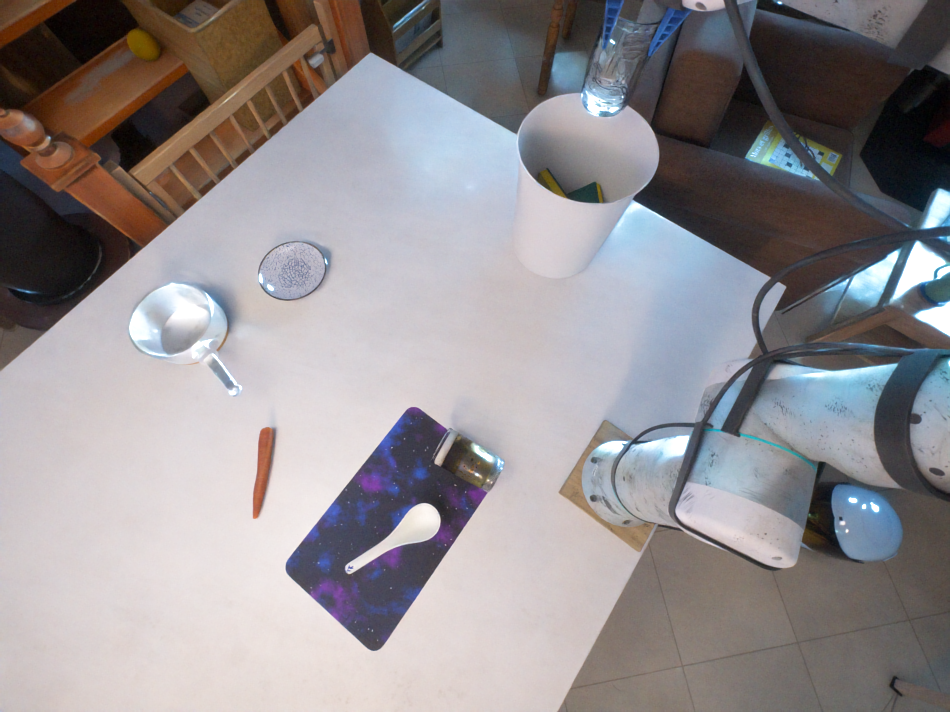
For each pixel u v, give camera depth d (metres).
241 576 0.756
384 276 0.960
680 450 0.538
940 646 1.341
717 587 1.392
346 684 0.703
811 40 1.350
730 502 0.397
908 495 1.493
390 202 1.028
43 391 0.865
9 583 0.749
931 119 2.078
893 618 1.366
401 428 0.844
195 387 0.870
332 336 0.910
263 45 1.403
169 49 1.411
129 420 0.847
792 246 1.246
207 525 0.783
